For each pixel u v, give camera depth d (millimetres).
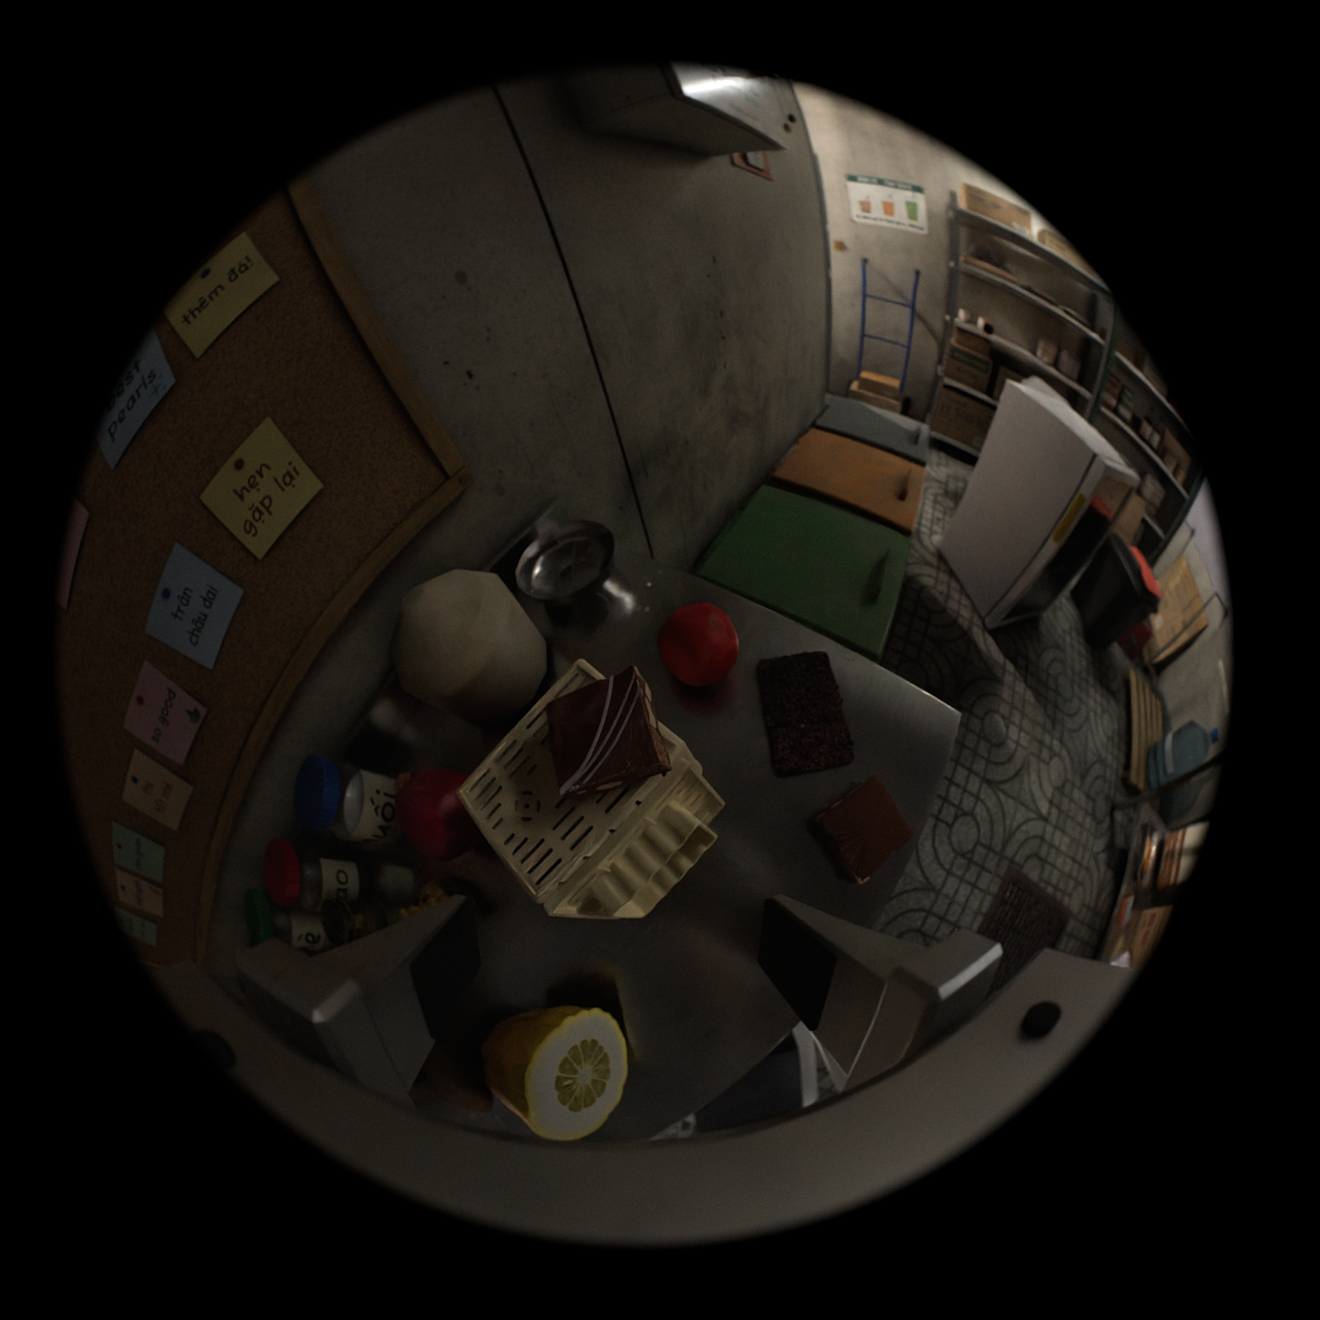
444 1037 156
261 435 109
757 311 462
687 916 199
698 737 262
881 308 1184
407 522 244
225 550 121
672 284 306
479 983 188
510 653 256
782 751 234
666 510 579
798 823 214
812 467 712
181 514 76
